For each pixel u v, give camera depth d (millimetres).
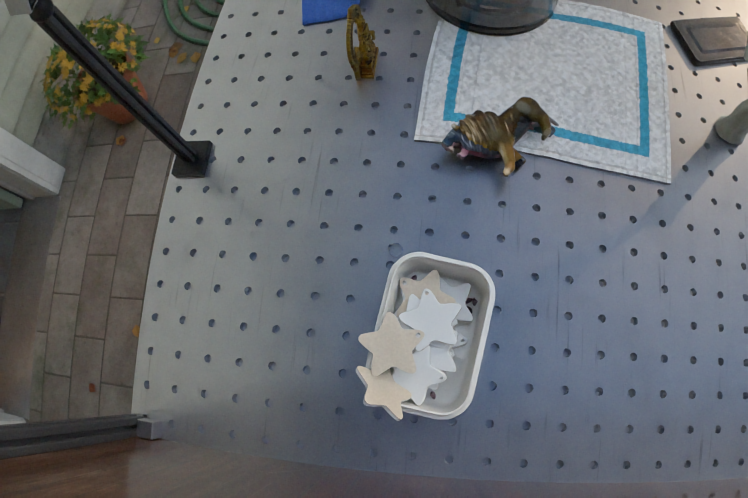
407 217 645
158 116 533
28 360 1320
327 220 644
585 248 638
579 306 625
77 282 1370
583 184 654
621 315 623
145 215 1406
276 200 650
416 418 613
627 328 620
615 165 655
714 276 632
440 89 674
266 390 607
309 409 603
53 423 421
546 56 686
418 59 688
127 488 352
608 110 670
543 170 657
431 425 600
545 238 640
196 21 1519
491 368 612
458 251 637
